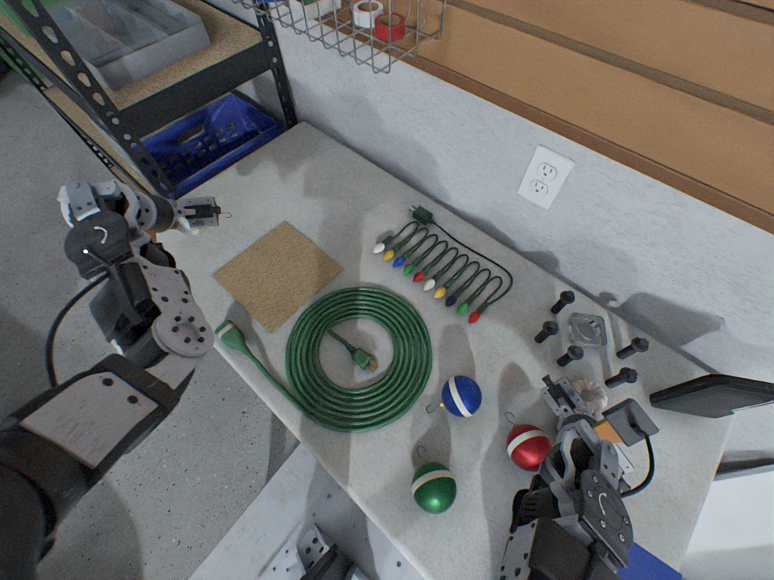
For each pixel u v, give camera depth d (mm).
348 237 795
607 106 472
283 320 688
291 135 977
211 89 835
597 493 333
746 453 738
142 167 818
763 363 582
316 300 714
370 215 827
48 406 226
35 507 176
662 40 393
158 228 506
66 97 1463
